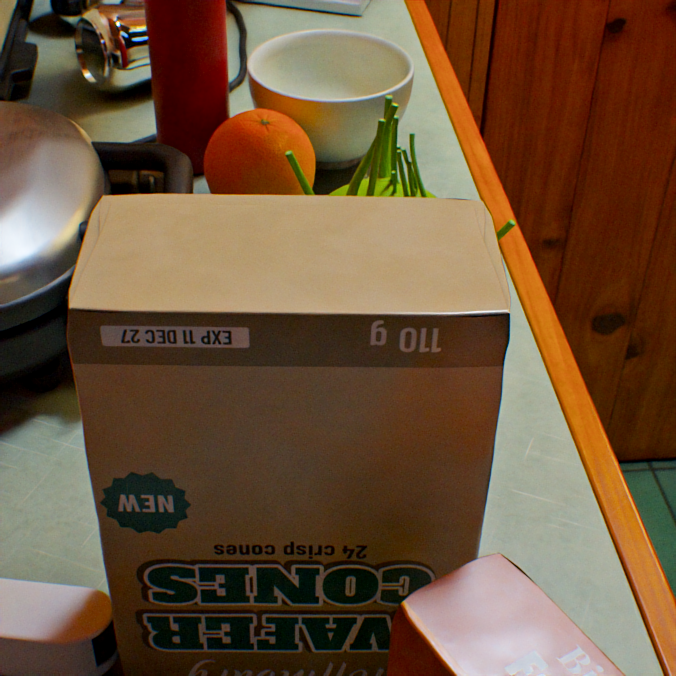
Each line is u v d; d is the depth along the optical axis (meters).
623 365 1.716
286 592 0.423
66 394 0.626
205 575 0.416
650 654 0.499
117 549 0.406
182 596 0.424
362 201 0.392
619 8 1.345
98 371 0.353
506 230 0.636
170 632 0.437
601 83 1.406
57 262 0.583
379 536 0.403
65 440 0.597
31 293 0.574
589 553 0.544
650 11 1.351
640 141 1.466
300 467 0.380
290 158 0.659
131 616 0.431
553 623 0.348
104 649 0.463
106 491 0.387
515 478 0.583
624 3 1.342
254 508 0.393
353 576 0.417
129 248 0.365
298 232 0.375
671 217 1.548
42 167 0.622
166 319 0.341
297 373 0.354
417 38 1.019
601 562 0.540
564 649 0.341
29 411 0.615
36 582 0.484
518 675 0.333
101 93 0.918
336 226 0.378
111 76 0.879
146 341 0.346
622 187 1.508
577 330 1.661
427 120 0.894
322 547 0.406
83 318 0.340
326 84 0.864
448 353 0.350
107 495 0.389
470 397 0.362
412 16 1.060
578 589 0.527
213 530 0.400
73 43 0.994
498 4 1.328
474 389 0.360
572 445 0.603
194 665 0.452
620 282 1.611
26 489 0.569
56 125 0.670
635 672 0.491
